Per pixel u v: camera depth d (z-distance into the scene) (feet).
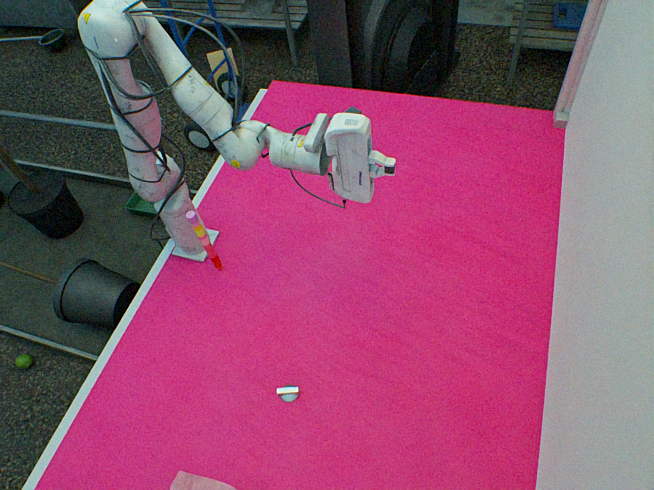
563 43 8.403
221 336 4.037
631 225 2.325
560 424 2.858
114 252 7.815
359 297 4.088
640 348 1.914
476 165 4.773
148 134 3.229
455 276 4.088
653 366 1.758
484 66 9.582
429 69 7.946
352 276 4.215
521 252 4.140
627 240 2.340
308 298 4.144
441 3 8.243
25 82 11.443
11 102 11.021
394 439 3.397
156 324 4.182
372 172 2.960
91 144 9.719
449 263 4.168
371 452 3.366
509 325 3.776
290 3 10.331
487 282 4.017
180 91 2.848
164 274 4.481
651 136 2.276
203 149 9.057
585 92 4.191
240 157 3.052
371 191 3.134
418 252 4.272
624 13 3.266
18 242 8.221
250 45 11.061
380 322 3.931
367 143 2.872
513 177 4.627
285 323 4.034
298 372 3.773
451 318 3.873
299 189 4.881
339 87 5.749
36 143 9.985
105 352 4.096
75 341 6.939
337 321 3.985
